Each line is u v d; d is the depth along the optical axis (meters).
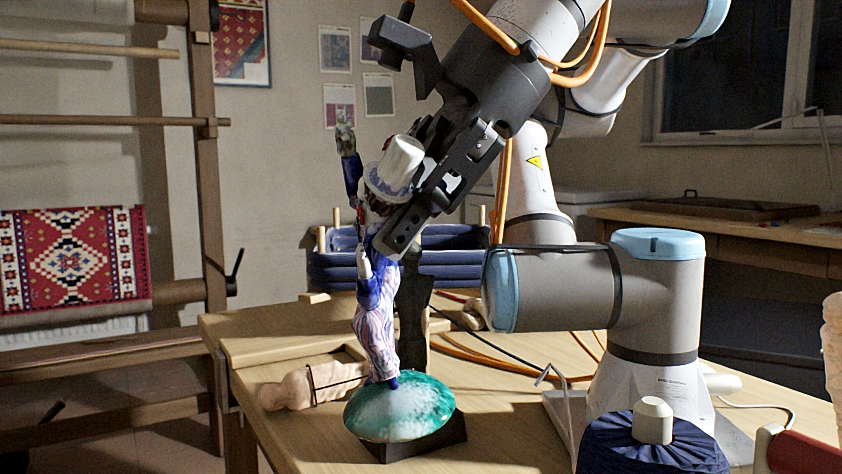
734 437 0.599
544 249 0.571
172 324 3.384
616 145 3.755
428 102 3.983
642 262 0.569
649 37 0.526
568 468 0.576
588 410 0.627
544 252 0.570
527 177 0.630
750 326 1.576
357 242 1.147
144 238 2.672
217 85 3.317
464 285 0.862
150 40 3.145
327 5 3.572
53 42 2.407
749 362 1.406
